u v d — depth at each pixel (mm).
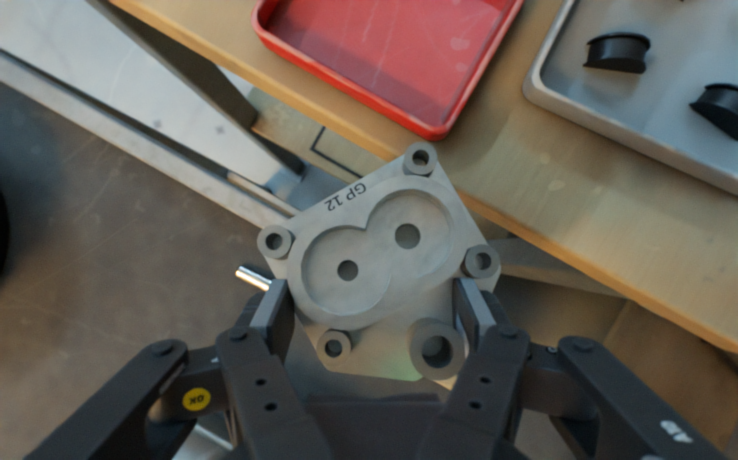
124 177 258
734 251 212
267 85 226
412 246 184
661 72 211
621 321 658
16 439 256
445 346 167
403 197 180
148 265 257
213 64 521
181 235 257
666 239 213
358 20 214
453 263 165
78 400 256
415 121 198
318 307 164
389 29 214
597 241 213
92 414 102
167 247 257
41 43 1141
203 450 208
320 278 177
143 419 107
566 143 214
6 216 256
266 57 218
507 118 215
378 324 176
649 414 101
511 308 1105
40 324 257
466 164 215
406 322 176
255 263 256
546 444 251
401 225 183
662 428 97
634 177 213
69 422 100
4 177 259
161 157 244
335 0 215
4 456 256
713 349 651
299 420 89
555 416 129
